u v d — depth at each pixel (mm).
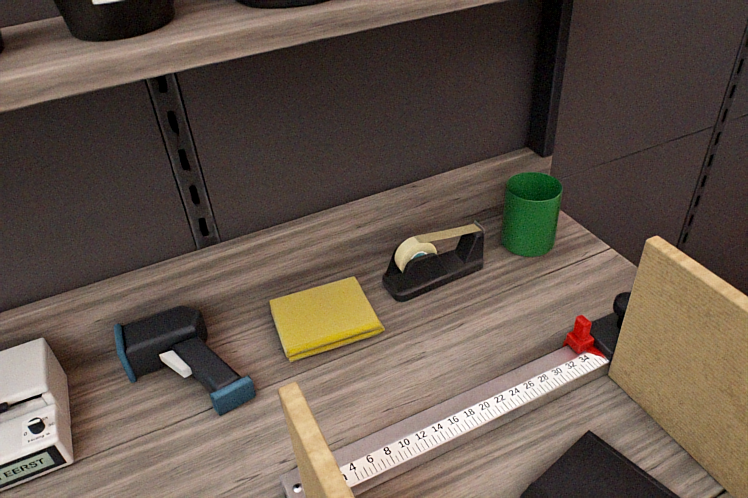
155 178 701
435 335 765
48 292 719
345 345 761
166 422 682
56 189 656
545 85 845
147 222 727
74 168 652
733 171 1262
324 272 865
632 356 641
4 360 667
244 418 681
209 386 681
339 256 861
